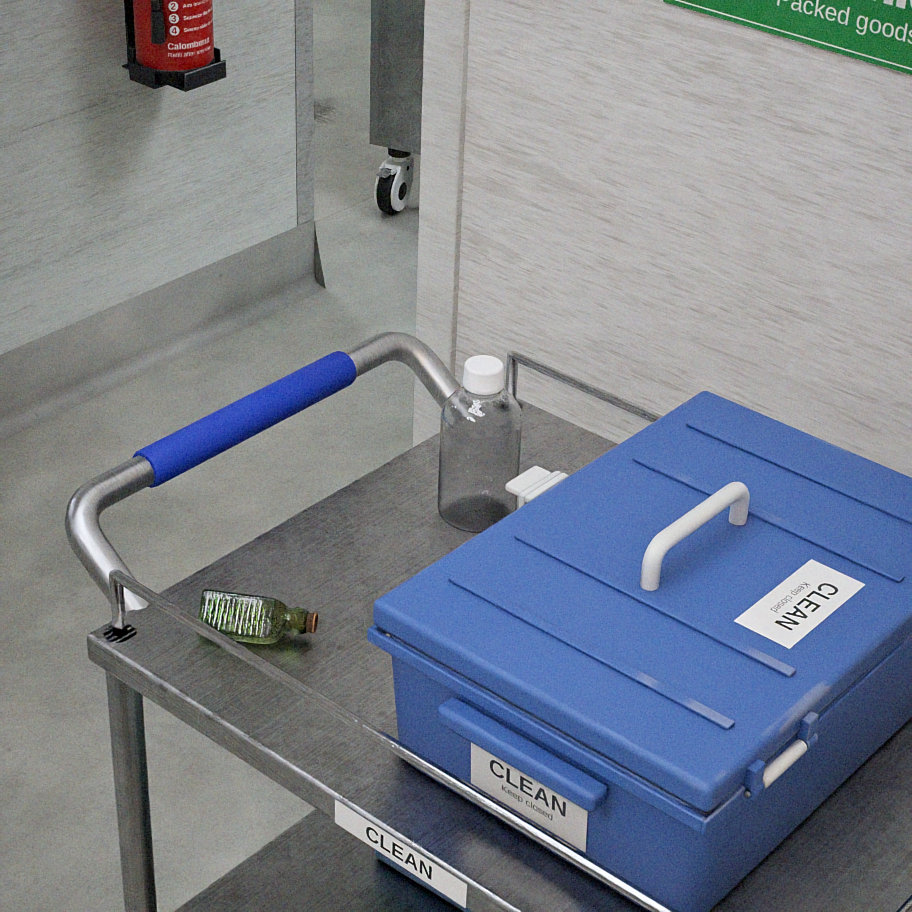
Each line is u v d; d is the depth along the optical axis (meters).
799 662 1.128
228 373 3.353
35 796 2.422
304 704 1.273
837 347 1.486
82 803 2.414
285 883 1.572
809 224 1.458
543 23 1.554
